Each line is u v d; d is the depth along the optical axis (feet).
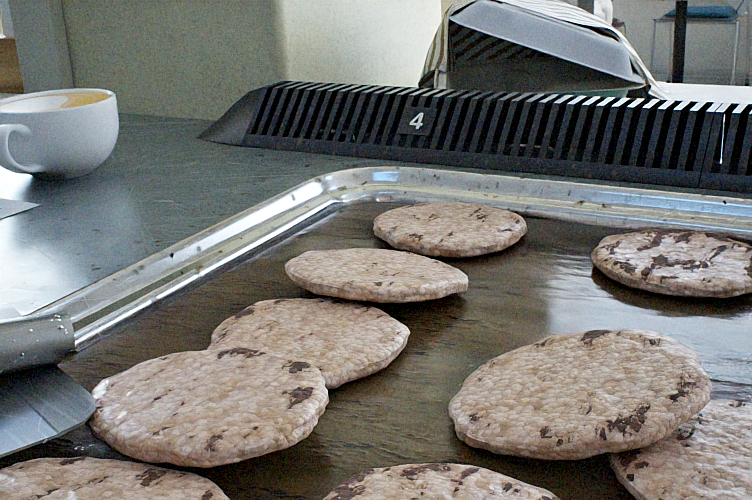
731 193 2.328
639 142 2.490
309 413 1.416
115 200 2.535
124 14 3.645
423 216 2.413
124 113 3.657
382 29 3.944
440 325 1.881
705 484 1.269
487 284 2.072
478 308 1.953
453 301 1.993
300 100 3.230
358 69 3.816
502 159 2.634
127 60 3.712
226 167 2.806
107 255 2.124
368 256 2.117
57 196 2.600
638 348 1.511
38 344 1.548
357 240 2.387
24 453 1.506
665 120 2.655
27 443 1.366
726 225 2.257
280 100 3.053
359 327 1.792
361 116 3.133
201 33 3.495
